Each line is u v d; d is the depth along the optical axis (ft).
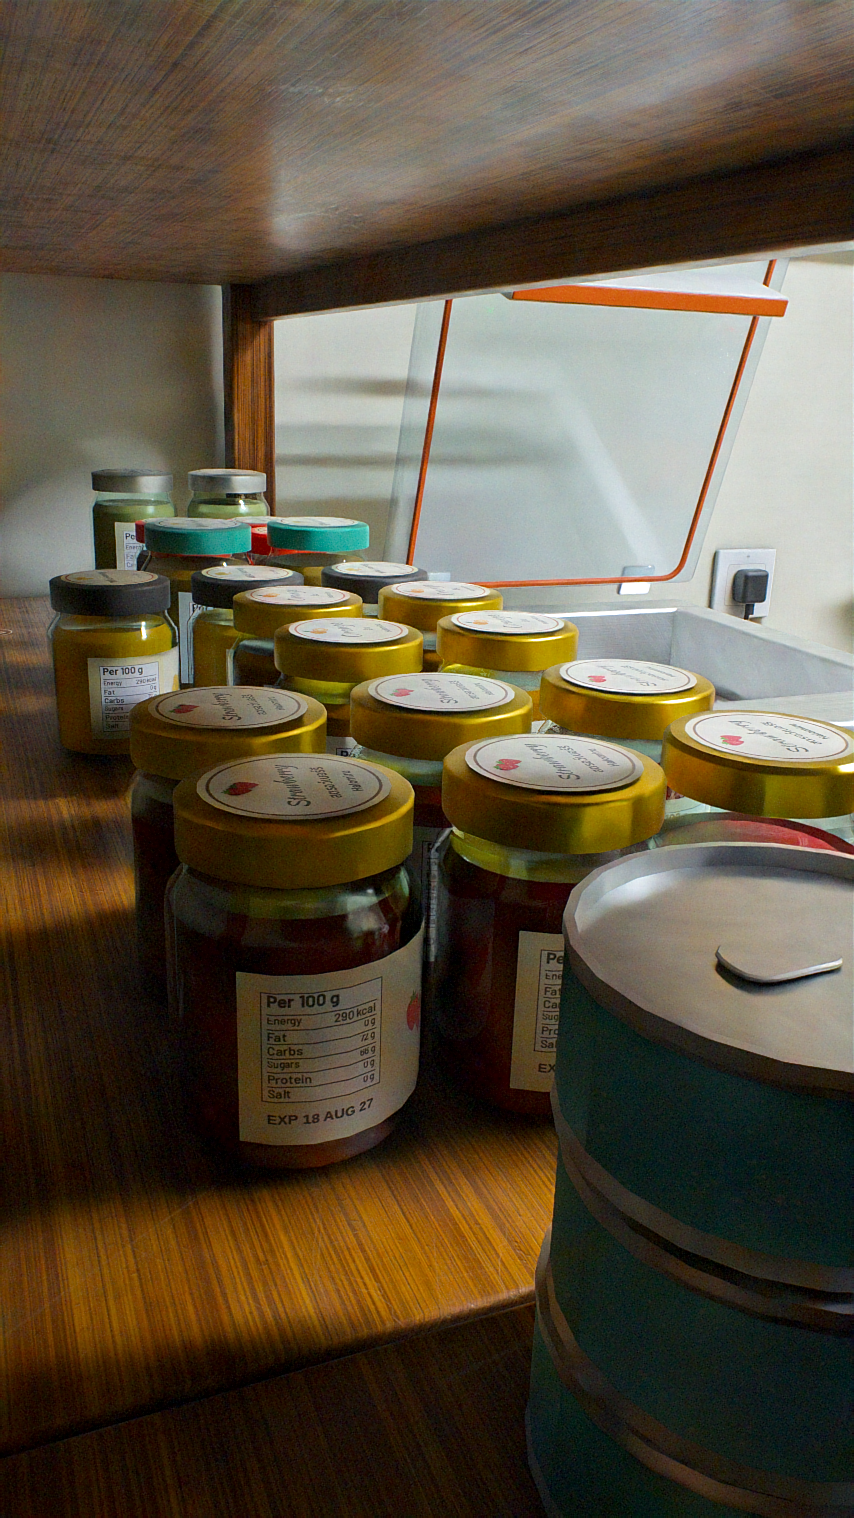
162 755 1.148
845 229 1.163
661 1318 0.599
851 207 1.153
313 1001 0.936
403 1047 1.013
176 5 0.812
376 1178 1.007
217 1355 0.820
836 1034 0.578
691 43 0.859
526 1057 1.053
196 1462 0.739
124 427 3.549
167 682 2.066
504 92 1.024
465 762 1.082
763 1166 0.550
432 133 1.205
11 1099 1.098
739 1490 0.598
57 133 1.273
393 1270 0.904
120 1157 1.023
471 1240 0.939
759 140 1.184
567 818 0.989
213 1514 0.706
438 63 0.938
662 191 1.445
